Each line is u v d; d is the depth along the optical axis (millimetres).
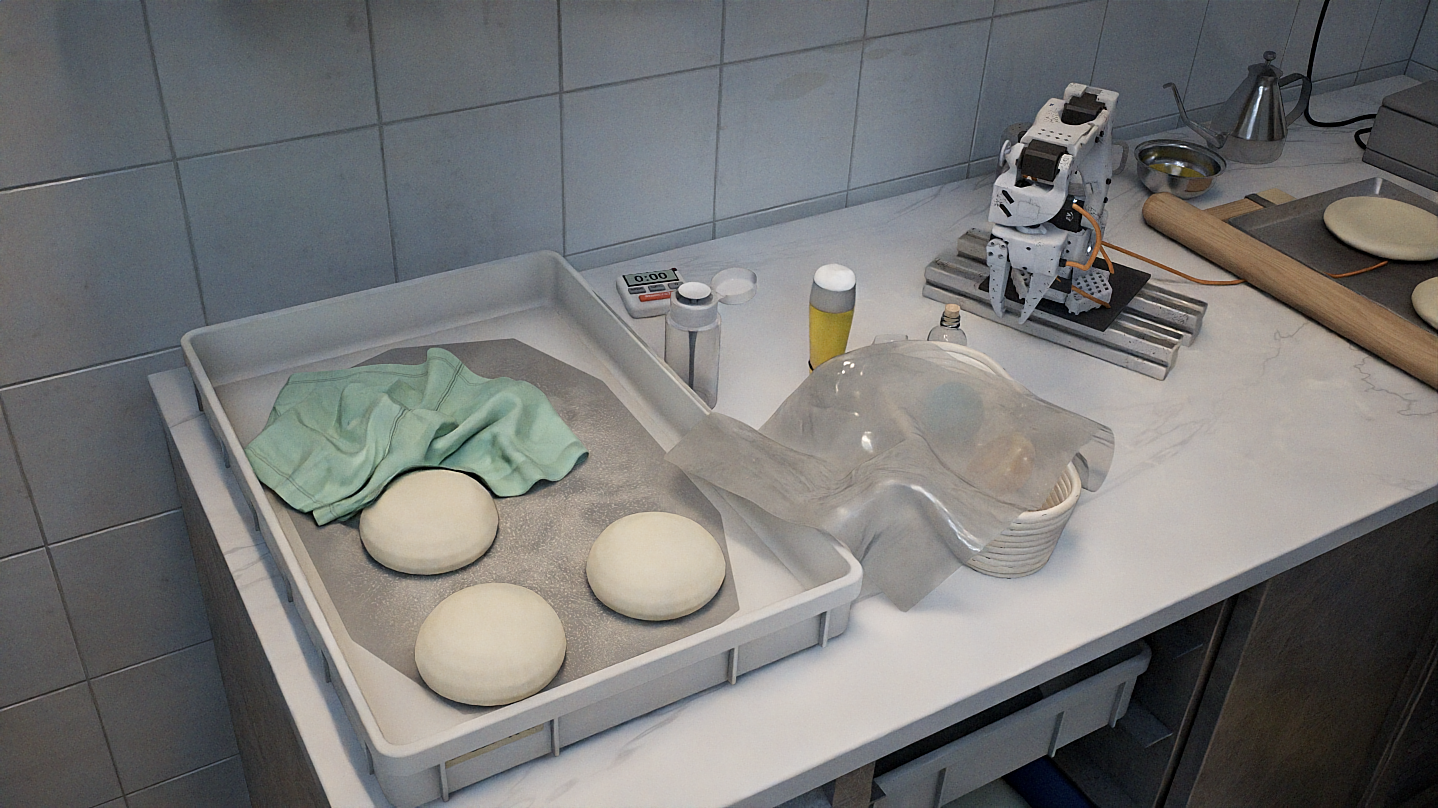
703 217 1675
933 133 1802
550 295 1508
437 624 1035
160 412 1348
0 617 1463
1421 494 1324
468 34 1393
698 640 1011
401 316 1429
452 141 1446
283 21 1290
